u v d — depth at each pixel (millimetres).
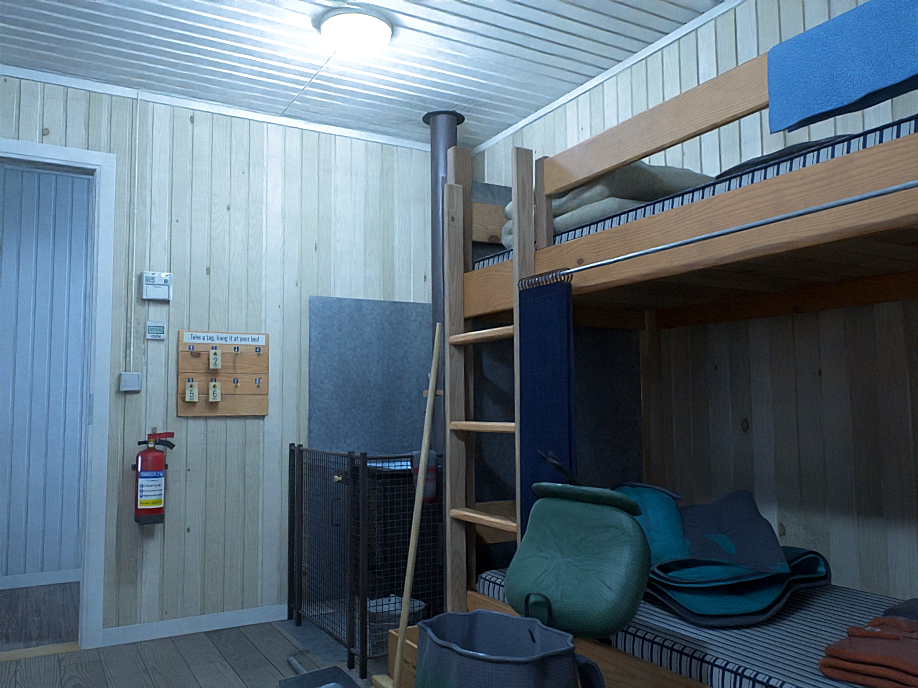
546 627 1368
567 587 1408
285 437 3507
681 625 1736
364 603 2694
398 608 2851
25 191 4260
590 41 2888
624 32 2821
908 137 1160
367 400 3697
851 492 2152
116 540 3130
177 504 3252
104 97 3232
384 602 2930
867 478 2113
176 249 3330
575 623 1360
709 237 1424
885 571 2061
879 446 2087
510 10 2657
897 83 1211
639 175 1873
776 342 2384
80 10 2636
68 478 4257
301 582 3310
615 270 1733
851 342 2167
